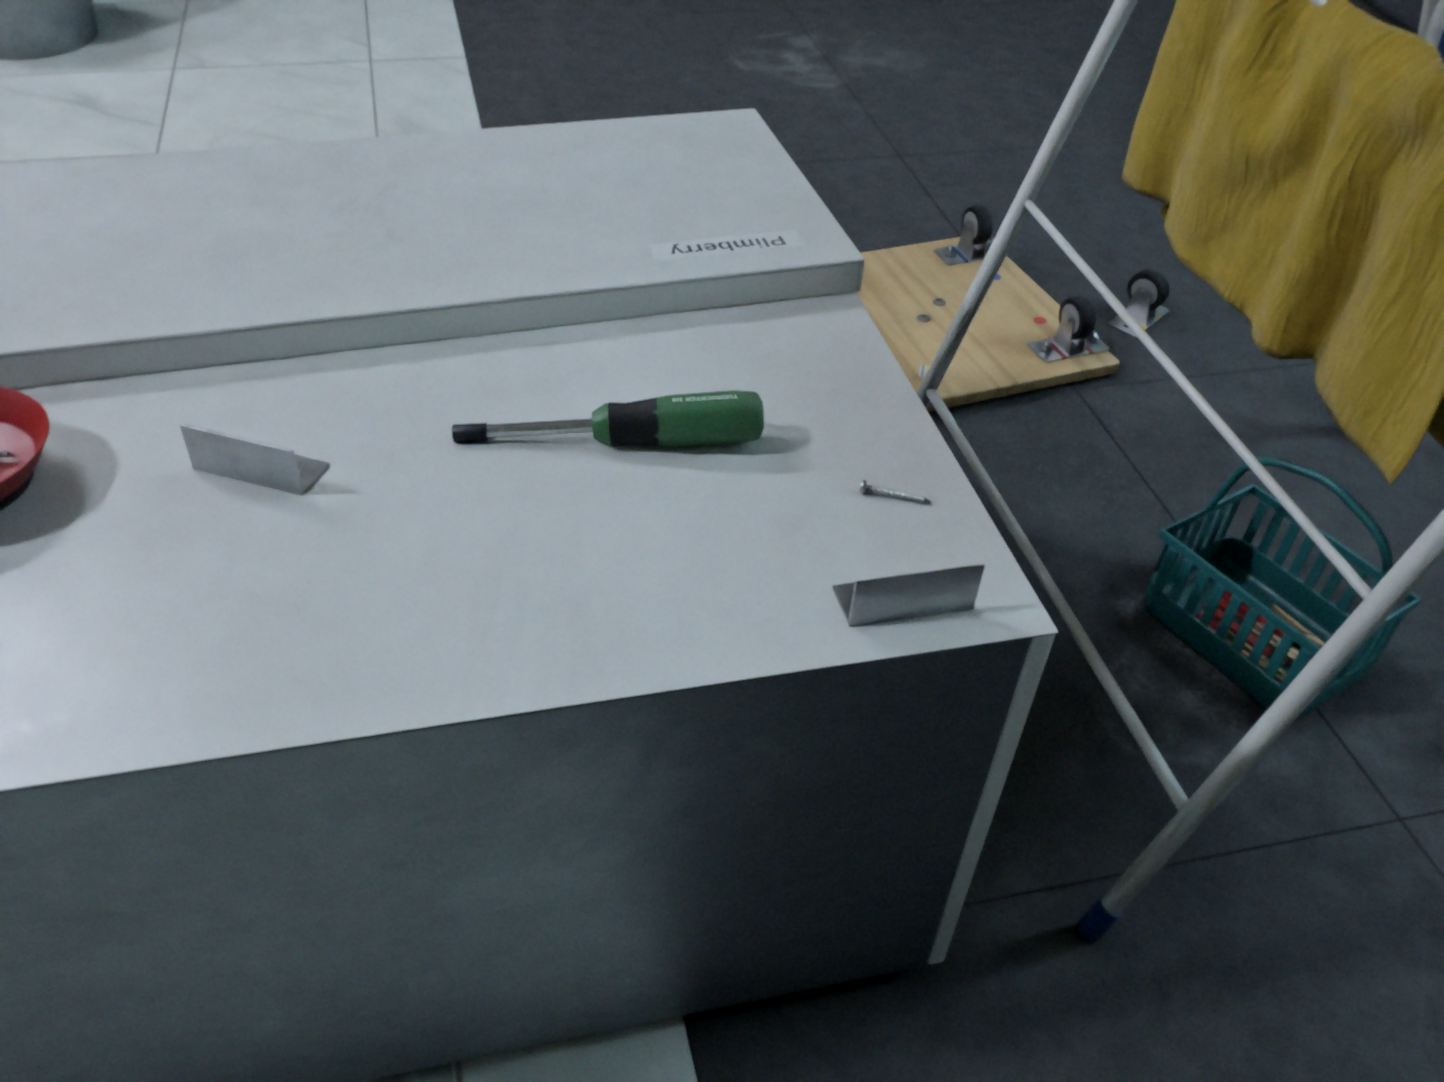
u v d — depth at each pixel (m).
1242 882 0.960
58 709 0.576
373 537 0.672
